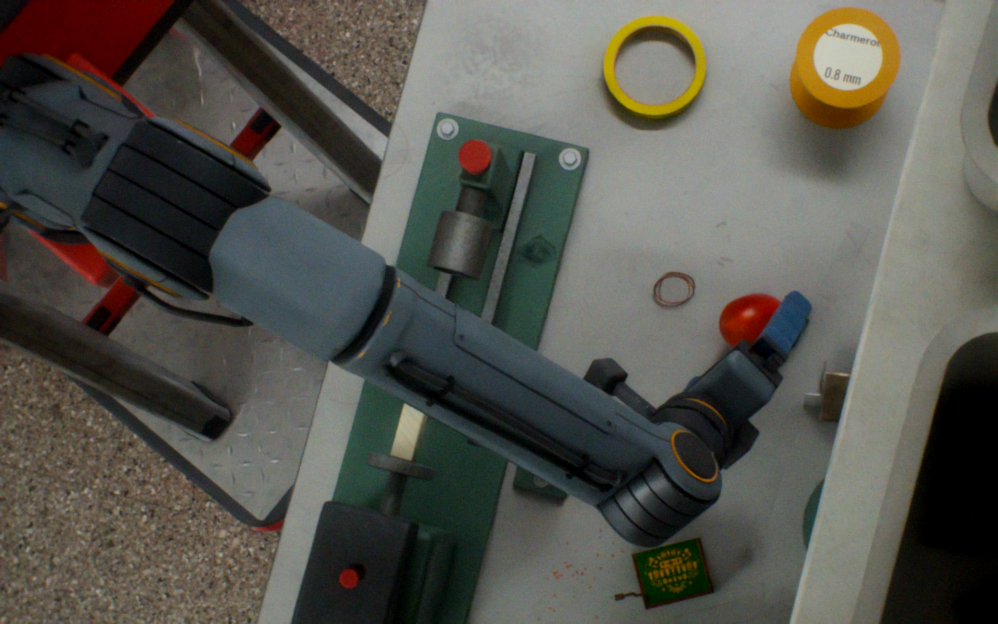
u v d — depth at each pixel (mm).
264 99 2135
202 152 1286
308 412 2511
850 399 942
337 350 1301
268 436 2512
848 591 931
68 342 2120
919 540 928
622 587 1752
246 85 2098
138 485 2714
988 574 924
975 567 925
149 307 2545
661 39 1806
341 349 1300
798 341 1763
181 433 2522
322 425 1792
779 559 1743
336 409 1792
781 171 1782
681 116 1796
